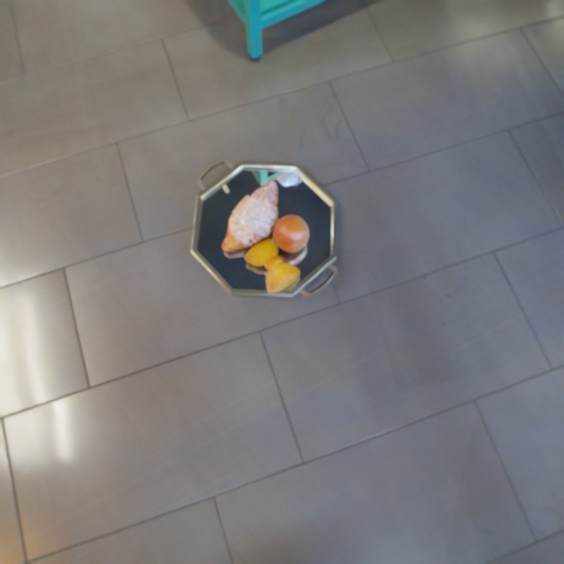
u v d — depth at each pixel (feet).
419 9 4.768
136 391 3.625
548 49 4.612
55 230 4.035
